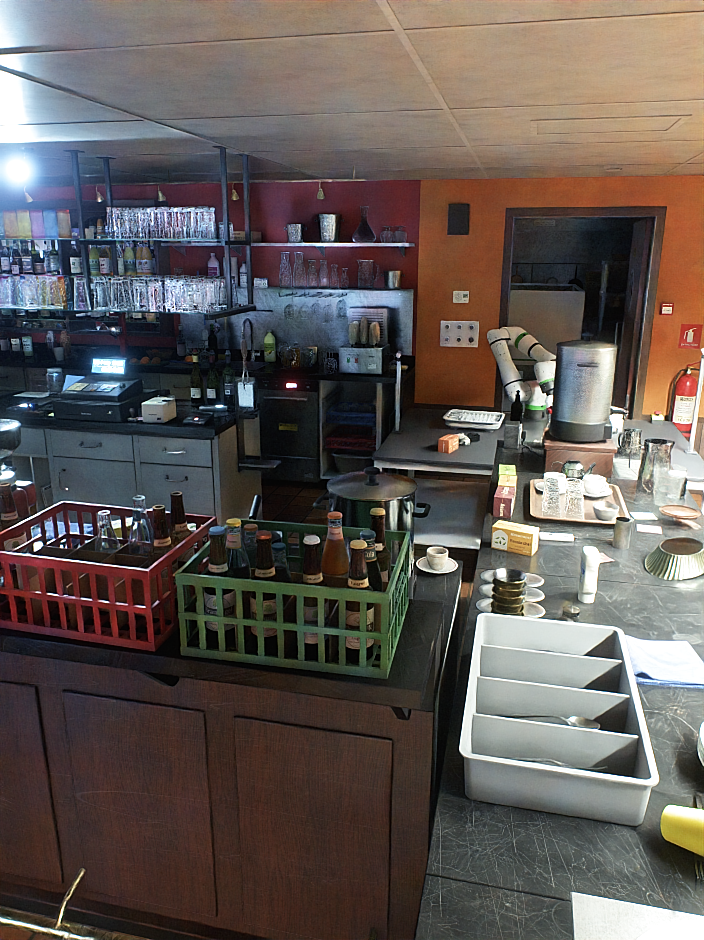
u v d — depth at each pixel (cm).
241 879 181.5
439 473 612.4
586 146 368.4
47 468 434.7
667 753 141.0
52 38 180.2
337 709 162.0
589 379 304.1
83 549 165.9
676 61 200.4
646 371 552.9
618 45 184.7
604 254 1012.7
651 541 243.0
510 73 214.8
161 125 306.2
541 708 148.1
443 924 105.2
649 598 203.4
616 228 907.1
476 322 570.6
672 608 197.8
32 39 181.2
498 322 567.8
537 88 234.9
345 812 168.2
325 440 574.5
